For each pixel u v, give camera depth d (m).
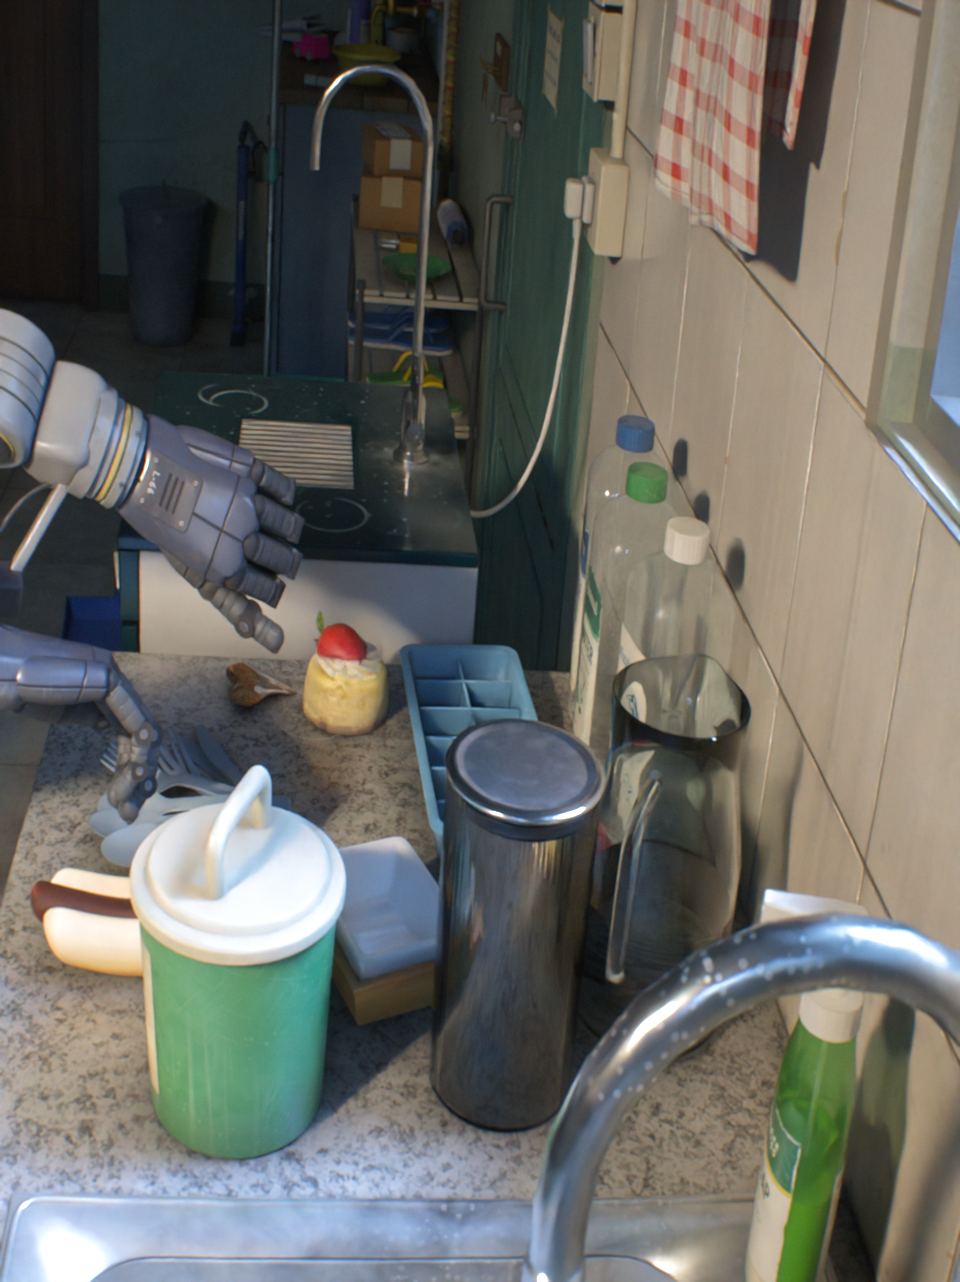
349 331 3.447
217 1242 0.853
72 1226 0.848
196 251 4.970
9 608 1.021
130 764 0.988
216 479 1.037
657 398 1.521
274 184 3.769
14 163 5.129
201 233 5.204
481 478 3.036
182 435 1.042
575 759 0.937
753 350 1.196
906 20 0.892
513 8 2.781
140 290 4.930
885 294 0.925
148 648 1.448
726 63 1.016
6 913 1.077
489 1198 0.909
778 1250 0.804
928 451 0.904
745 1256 0.886
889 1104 0.874
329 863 0.919
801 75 0.985
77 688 0.954
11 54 5.008
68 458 0.992
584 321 1.961
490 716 1.338
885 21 0.926
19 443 0.978
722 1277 0.871
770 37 1.062
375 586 1.455
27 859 1.133
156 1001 0.889
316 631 1.463
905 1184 0.845
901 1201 0.849
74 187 5.178
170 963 0.866
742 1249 0.890
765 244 1.170
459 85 3.779
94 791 1.218
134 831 1.150
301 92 3.959
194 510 1.034
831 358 1.016
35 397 0.989
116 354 4.898
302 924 0.871
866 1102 0.910
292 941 0.860
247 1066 0.884
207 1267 0.842
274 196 3.780
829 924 0.532
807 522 1.057
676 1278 0.867
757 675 1.163
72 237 5.234
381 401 1.776
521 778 0.912
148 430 1.033
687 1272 0.872
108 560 3.660
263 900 0.873
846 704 0.971
